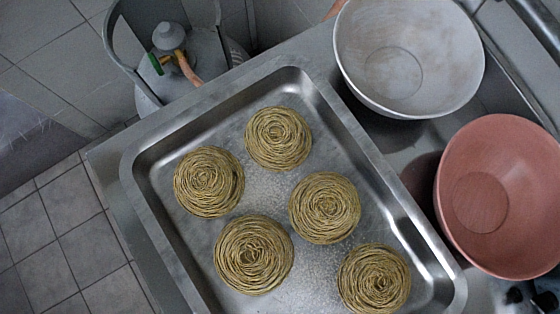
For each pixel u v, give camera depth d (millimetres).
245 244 301
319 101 346
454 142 300
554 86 289
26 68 752
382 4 350
